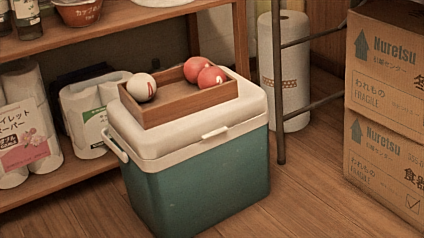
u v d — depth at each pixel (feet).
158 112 3.827
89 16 4.258
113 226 4.317
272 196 4.929
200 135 4.017
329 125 6.238
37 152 4.303
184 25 6.444
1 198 4.032
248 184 4.646
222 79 4.246
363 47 4.338
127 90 4.021
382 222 4.657
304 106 6.019
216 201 4.393
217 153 4.220
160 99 4.207
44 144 4.343
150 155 3.710
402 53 4.052
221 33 6.936
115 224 4.345
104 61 5.296
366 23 4.234
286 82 5.730
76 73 5.064
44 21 4.372
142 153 3.702
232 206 4.575
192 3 4.989
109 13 4.633
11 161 4.110
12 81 3.984
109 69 5.315
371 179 4.903
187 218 4.185
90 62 5.598
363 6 4.441
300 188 5.074
